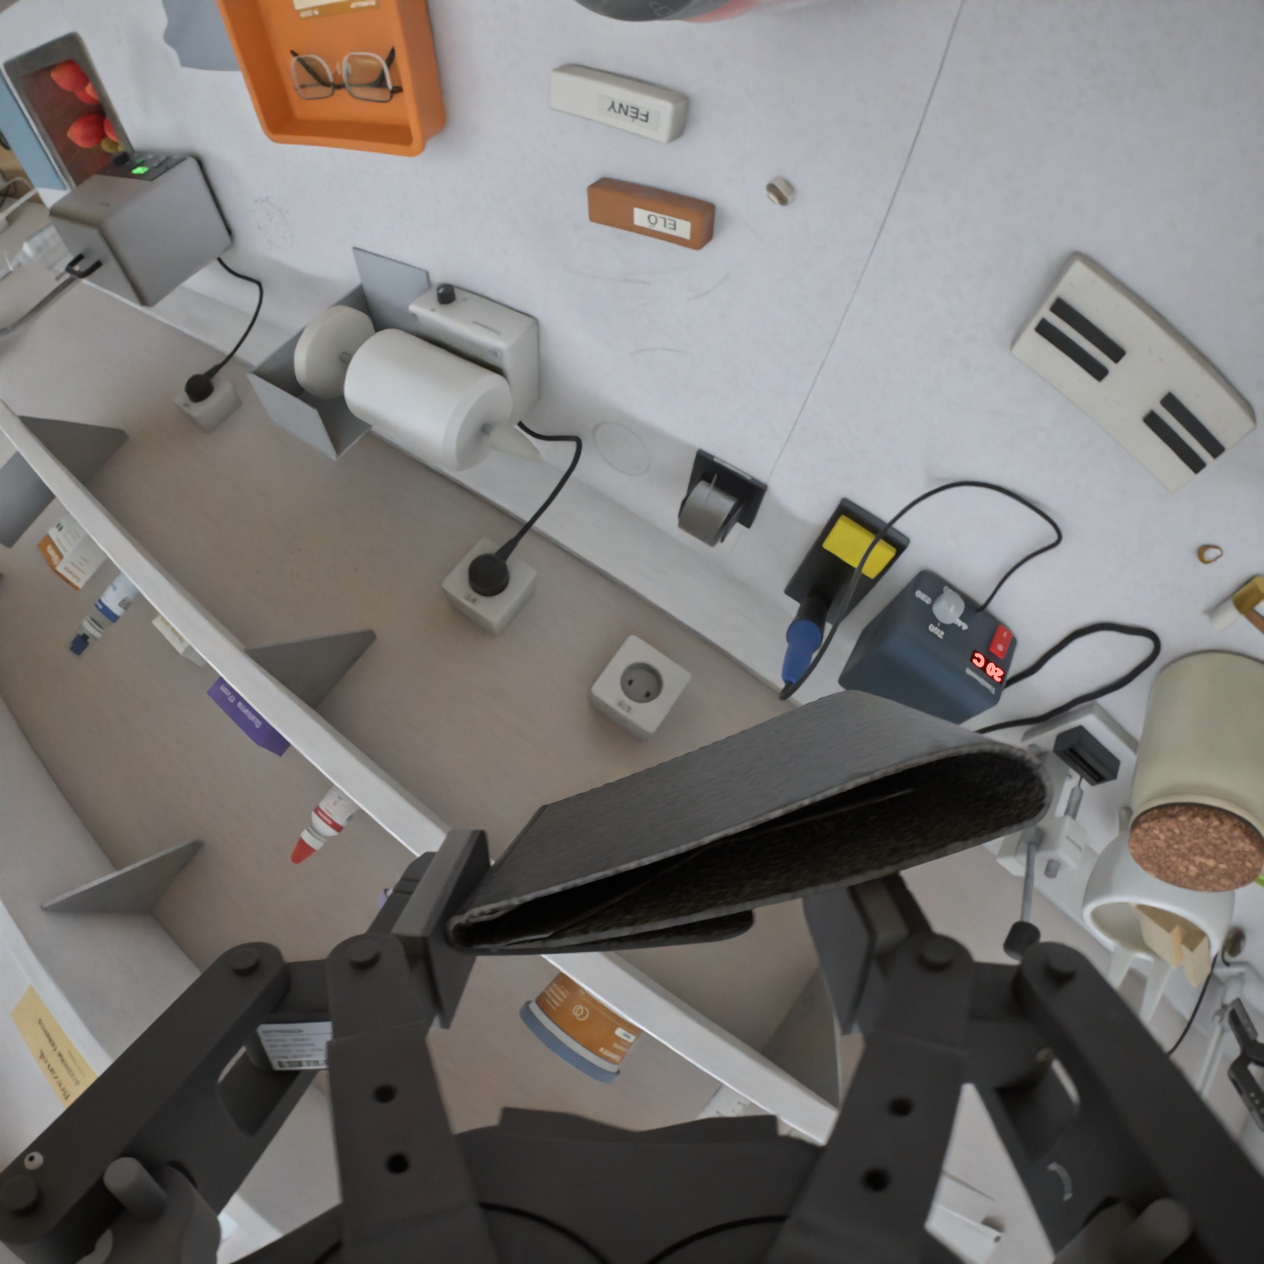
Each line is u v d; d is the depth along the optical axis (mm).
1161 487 211
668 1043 296
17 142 744
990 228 196
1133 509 235
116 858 553
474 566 570
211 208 602
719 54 212
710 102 241
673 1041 296
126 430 784
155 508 718
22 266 1106
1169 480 195
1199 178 97
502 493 661
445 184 411
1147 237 135
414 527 670
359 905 526
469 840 116
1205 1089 285
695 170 286
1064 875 451
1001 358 246
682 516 490
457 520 669
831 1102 306
